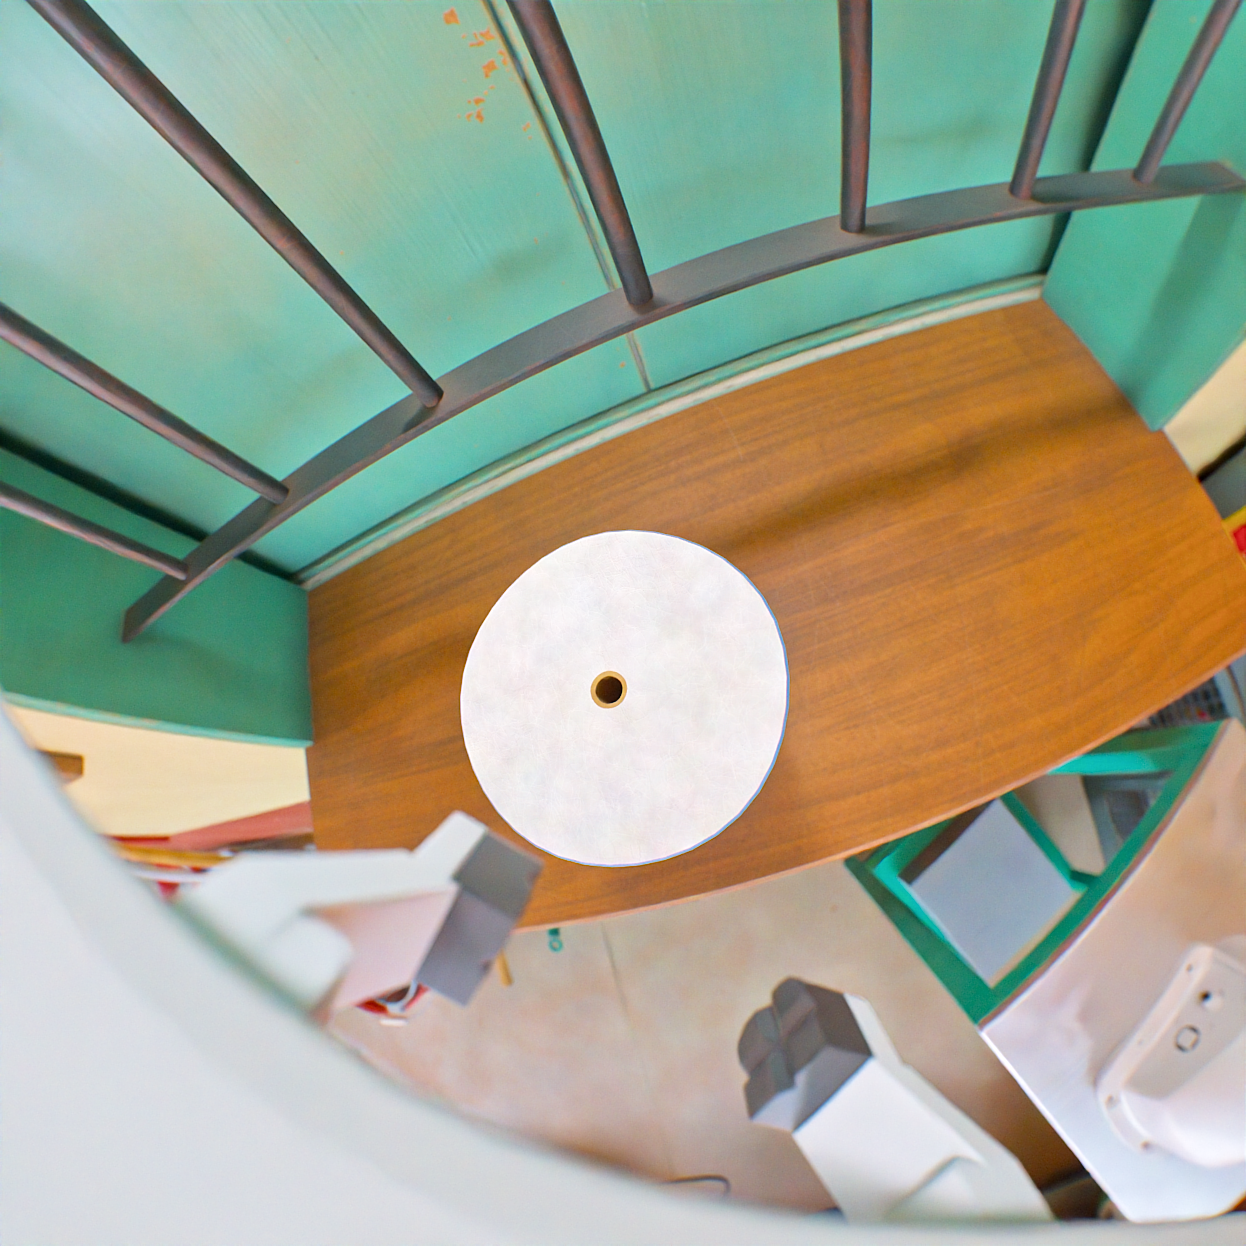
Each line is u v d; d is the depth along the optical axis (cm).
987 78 15.7
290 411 31.7
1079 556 26.6
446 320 29.4
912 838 84.8
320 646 47.5
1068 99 15.5
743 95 18.5
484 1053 112.3
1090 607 25.6
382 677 43.5
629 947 110.3
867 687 30.2
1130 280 21.1
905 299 34.6
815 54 16.0
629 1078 99.5
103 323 19.1
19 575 20.6
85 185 12.2
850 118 11.6
